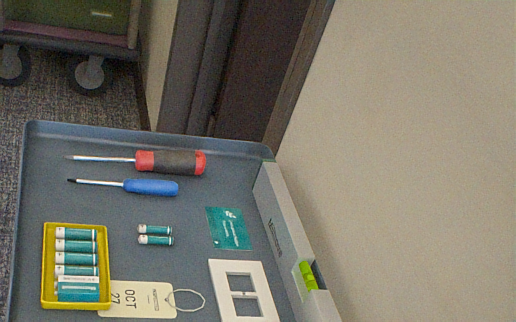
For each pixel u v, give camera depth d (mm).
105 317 572
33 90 2293
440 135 498
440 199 495
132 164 763
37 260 607
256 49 1631
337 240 672
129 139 786
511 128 421
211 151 817
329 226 693
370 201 605
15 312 552
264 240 708
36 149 742
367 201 610
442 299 489
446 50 494
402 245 547
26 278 587
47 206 670
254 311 619
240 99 1751
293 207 681
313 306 581
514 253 415
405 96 549
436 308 497
